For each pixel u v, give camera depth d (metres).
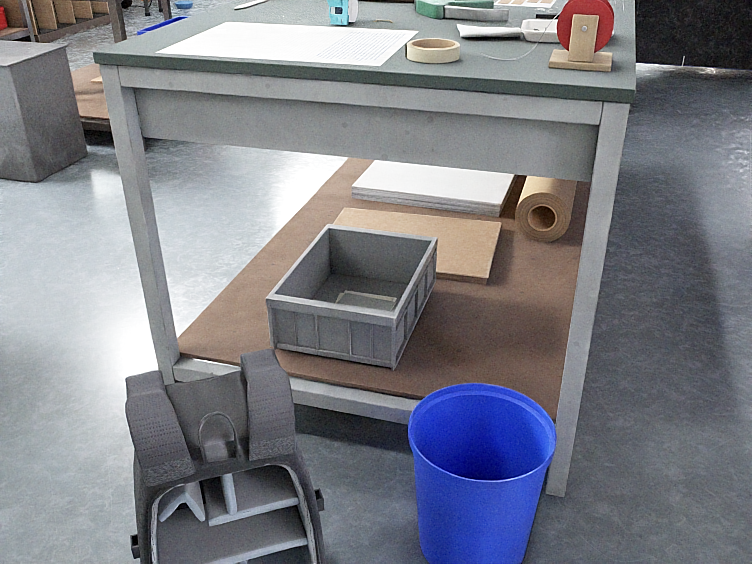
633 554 1.417
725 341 2.040
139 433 1.015
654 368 1.933
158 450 1.021
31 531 1.470
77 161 3.278
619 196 2.915
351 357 1.660
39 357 1.986
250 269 2.055
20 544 1.442
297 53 1.311
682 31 4.267
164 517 1.123
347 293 1.908
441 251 2.098
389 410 1.562
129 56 1.319
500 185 2.457
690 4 4.188
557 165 1.240
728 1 4.126
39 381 1.895
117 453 1.664
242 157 3.310
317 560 1.250
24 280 2.351
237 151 3.378
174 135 1.426
